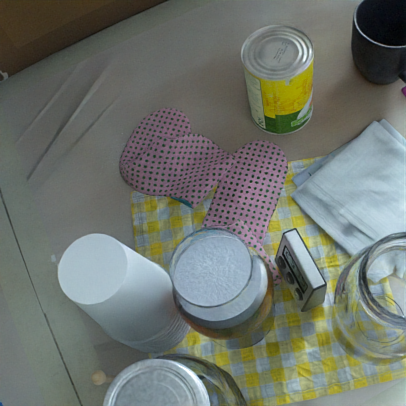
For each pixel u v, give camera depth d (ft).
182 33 2.026
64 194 1.826
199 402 1.055
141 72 1.973
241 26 2.034
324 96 1.936
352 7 2.064
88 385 1.638
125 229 1.788
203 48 2.003
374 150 1.833
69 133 1.898
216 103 1.928
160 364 1.076
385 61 1.731
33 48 1.928
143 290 1.273
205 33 2.025
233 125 1.901
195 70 1.972
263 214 1.788
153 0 2.042
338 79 1.959
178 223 1.790
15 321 1.696
